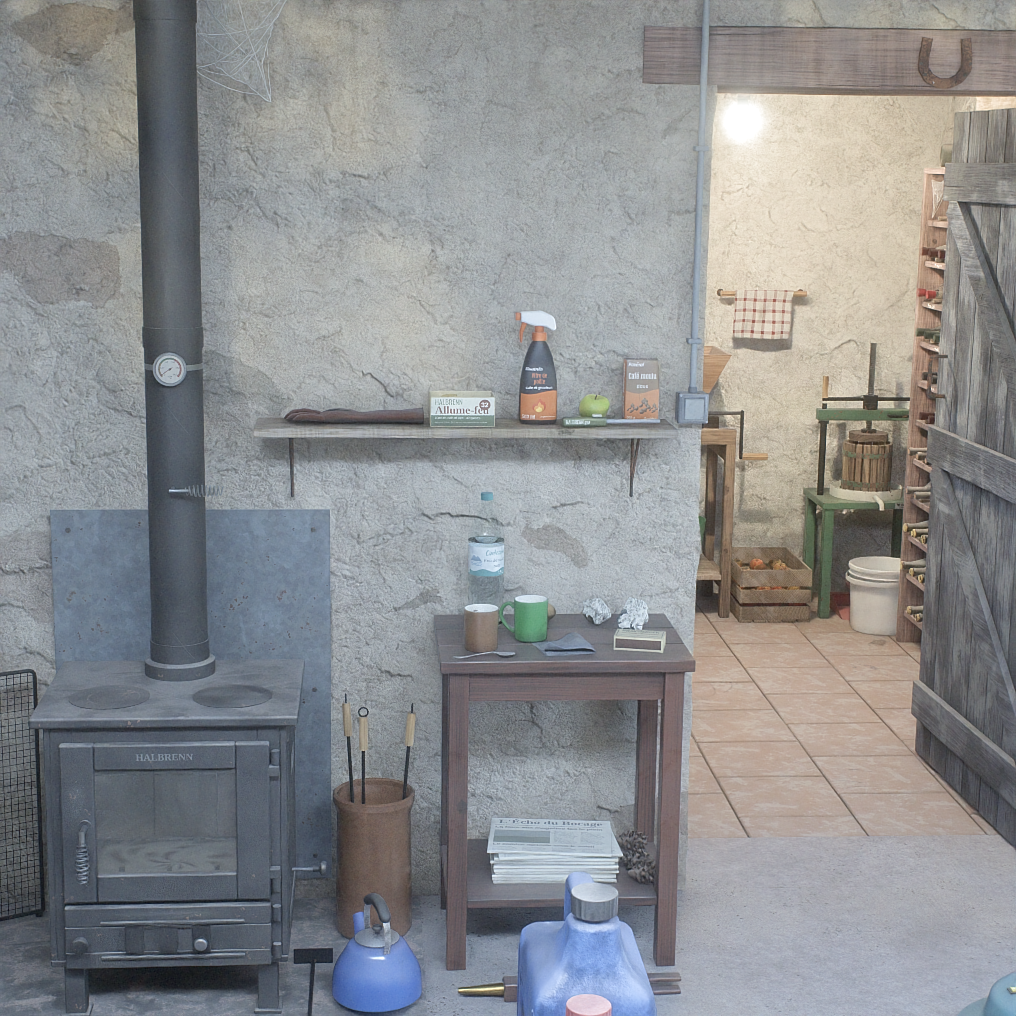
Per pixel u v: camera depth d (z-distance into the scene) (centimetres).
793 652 673.8
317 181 410.2
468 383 422.2
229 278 412.8
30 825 435.3
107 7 399.0
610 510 430.9
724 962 411.3
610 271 419.1
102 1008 384.6
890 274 744.0
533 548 430.7
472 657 392.4
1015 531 478.0
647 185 415.5
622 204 416.0
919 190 738.3
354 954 382.0
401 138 409.2
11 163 404.2
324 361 418.1
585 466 427.9
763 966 409.7
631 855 429.5
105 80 401.8
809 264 740.9
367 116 407.9
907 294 746.7
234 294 413.5
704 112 410.6
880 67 413.3
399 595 430.4
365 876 414.0
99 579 422.1
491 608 400.2
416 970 385.0
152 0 362.6
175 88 366.8
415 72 407.1
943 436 524.5
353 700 435.0
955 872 466.0
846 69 412.9
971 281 502.1
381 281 415.9
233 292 413.4
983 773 495.8
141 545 421.3
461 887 401.1
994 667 487.4
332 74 405.6
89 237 408.4
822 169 733.4
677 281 420.8
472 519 428.1
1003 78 415.9
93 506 421.5
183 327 376.6
